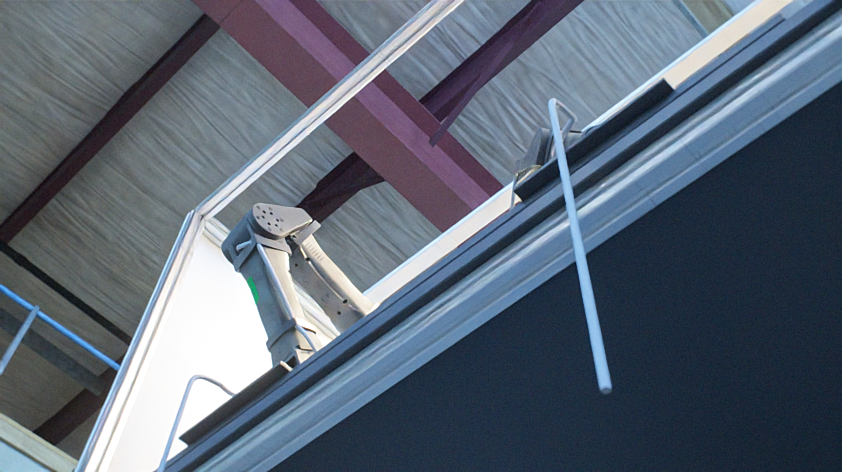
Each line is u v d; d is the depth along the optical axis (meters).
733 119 0.817
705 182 0.894
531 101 5.586
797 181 0.891
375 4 5.328
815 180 0.889
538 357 1.015
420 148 5.289
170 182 6.003
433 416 1.066
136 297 6.513
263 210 1.420
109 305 6.563
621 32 5.345
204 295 1.853
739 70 0.832
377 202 6.013
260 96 5.682
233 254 1.412
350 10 5.355
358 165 5.822
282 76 4.703
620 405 1.049
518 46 5.196
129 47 5.558
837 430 1.060
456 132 5.731
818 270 0.944
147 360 1.588
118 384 1.534
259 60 4.666
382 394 1.050
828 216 0.910
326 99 1.792
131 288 6.468
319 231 6.152
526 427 1.071
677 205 0.908
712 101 0.846
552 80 5.509
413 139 5.290
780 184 0.893
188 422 1.621
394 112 5.314
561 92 5.541
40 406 7.082
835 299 0.963
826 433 1.063
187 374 1.688
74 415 6.862
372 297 2.081
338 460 1.108
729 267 0.945
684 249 0.935
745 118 0.826
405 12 5.347
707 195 0.901
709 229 0.922
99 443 1.412
